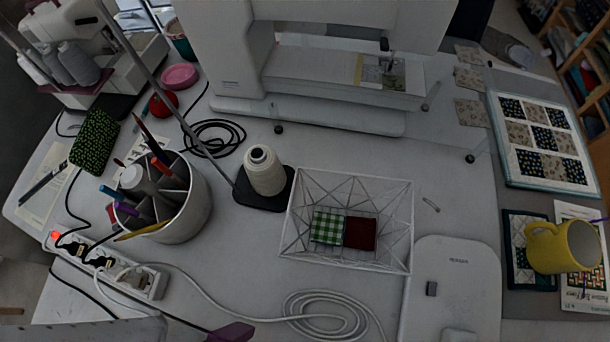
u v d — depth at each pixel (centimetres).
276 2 32.5
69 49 39.7
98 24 46.3
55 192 49.6
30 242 86.4
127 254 41.5
